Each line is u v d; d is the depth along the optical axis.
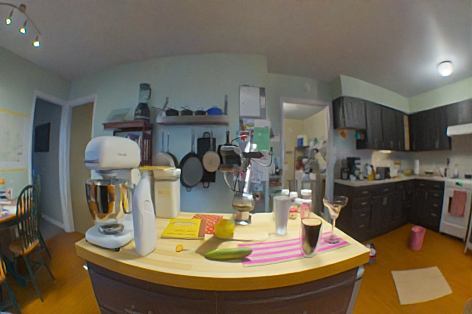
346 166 2.657
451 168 1.362
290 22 1.534
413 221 2.189
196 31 1.731
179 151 2.186
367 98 2.468
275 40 1.885
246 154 0.783
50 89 1.595
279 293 0.504
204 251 0.621
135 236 0.516
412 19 0.764
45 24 0.711
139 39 1.692
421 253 1.254
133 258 0.496
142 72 2.175
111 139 0.572
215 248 0.649
